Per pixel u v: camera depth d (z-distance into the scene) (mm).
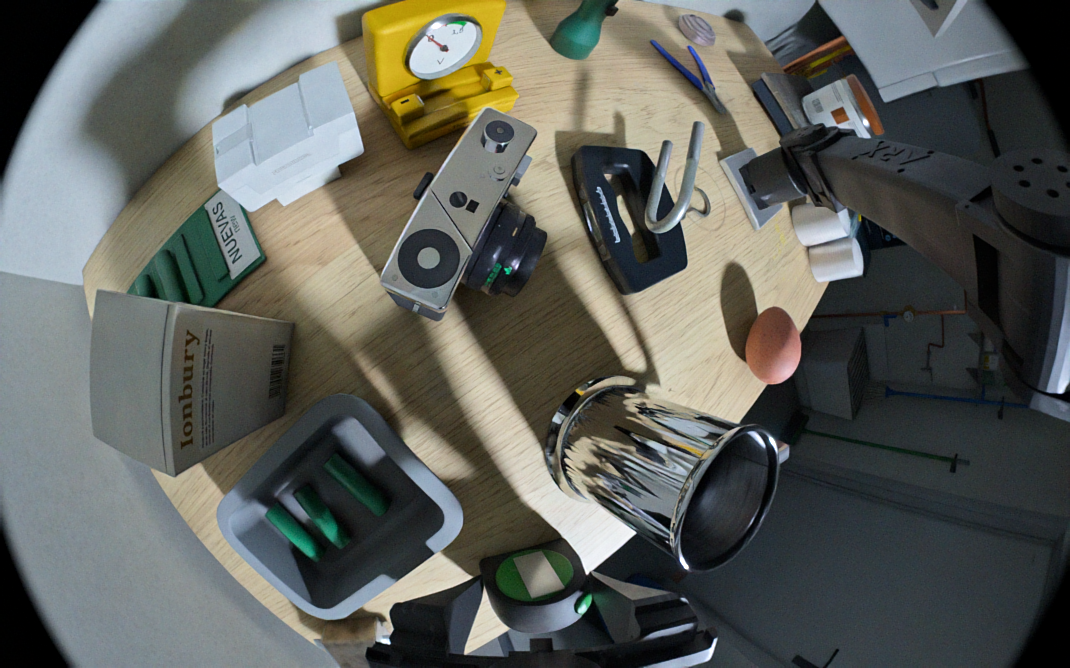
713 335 279
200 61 67
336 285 176
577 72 226
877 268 1148
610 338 241
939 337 899
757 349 263
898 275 1036
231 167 99
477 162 135
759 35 425
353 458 179
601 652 104
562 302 227
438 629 114
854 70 447
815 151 181
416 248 129
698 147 180
